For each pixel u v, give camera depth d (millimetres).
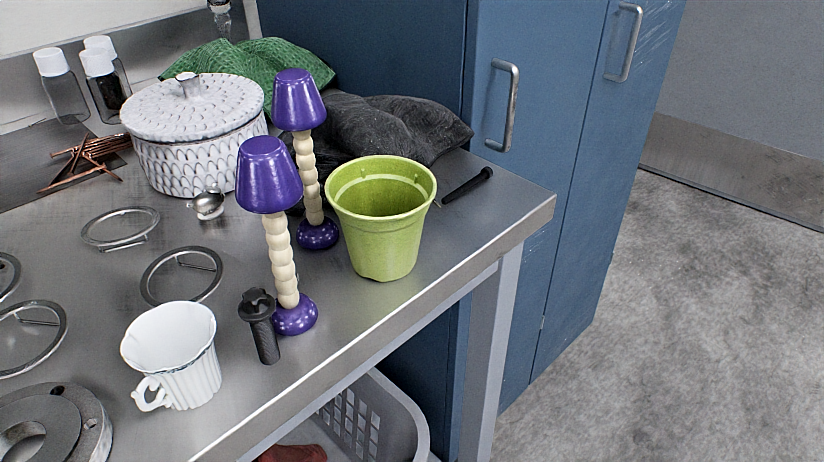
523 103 761
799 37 1712
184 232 555
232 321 464
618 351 1560
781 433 1362
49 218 575
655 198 2123
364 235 456
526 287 1076
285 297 441
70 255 530
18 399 385
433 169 642
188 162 568
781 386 1467
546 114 821
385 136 564
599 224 1219
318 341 447
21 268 498
